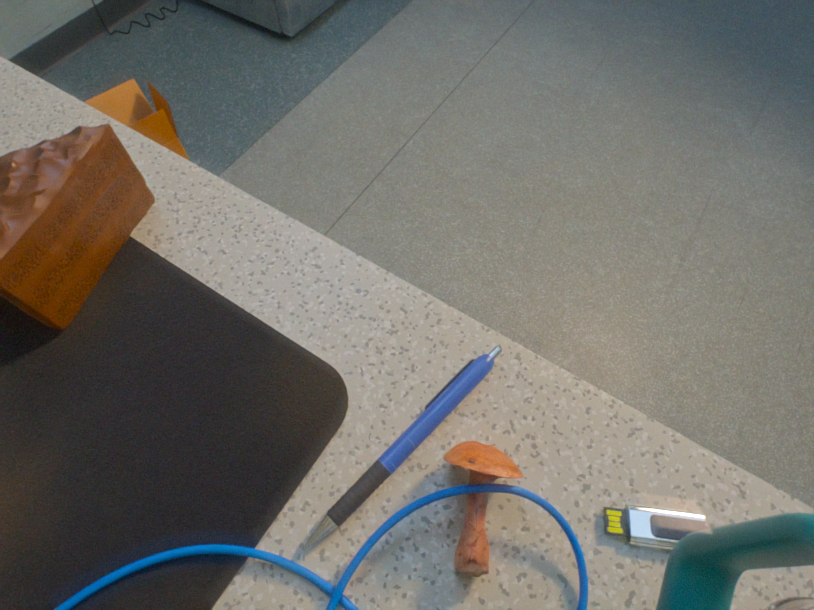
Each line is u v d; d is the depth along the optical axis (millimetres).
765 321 1295
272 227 311
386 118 1660
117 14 1894
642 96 1722
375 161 1565
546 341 1264
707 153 1590
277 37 1876
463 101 1703
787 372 1225
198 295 284
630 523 223
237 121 1651
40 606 209
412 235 1425
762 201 1494
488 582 217
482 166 1556
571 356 1245
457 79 1759
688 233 1433
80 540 222
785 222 1455
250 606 212
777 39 1892
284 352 267
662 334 1275
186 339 270
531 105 1695
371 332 276
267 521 226
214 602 210
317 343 272
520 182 1525
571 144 1605
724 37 1894
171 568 217
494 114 1672
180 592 212
